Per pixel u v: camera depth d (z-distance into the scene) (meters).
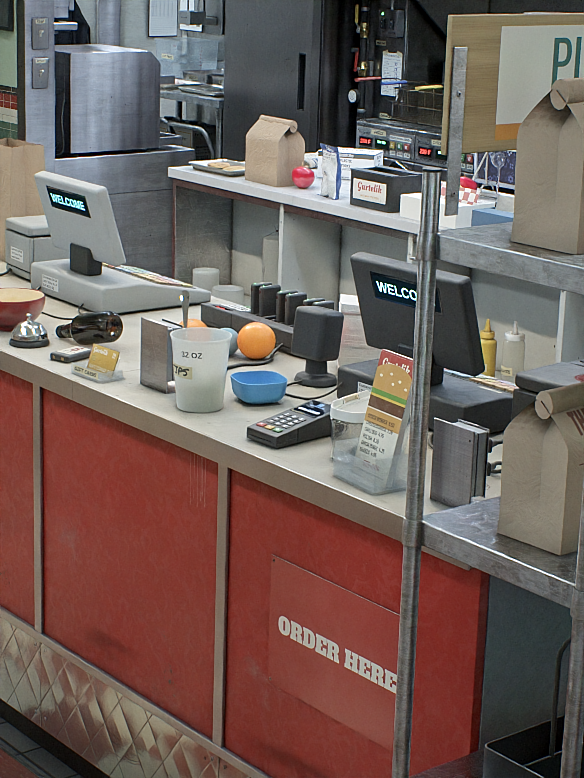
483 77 2.284
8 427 3.717
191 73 9.592
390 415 2.832
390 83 7.674
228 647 3.182
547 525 2.288
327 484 2.845
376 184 5.260
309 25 8.217
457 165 2.285
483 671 2.681
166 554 3.301
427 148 7.647
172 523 3.270
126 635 3.458
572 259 2.134
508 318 5.222
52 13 6.676
